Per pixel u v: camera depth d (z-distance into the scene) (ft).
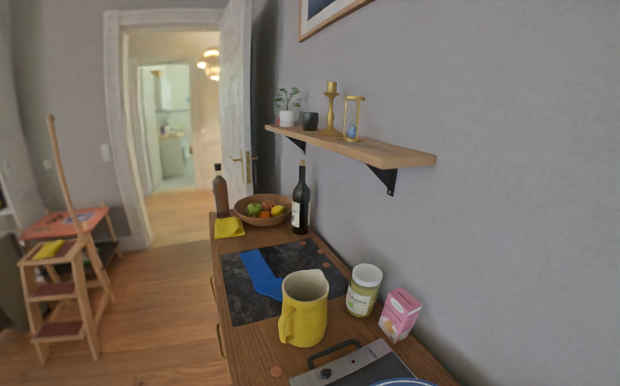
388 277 1.948
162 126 15.119
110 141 5.430
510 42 0.779
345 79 2.217
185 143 17.594
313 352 1.460
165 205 10.327
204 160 12.311
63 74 4.157
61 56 3.960
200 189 12.639
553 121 0.686
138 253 6.505
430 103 1.355
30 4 3.022
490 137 1.011
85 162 5.228
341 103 2.354
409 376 1.112
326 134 2.043
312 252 2.731
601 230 0.528
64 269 4.268
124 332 3.694
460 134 1.189
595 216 0.552
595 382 0.454
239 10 3.614
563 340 0.620
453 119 1.216
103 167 5.541
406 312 1.375
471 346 1.124
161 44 9.262
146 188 11.251
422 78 1.370
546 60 0.649
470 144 1.136
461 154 1.203
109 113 5.112
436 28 1.161
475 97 1.049
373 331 1.630
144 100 10.431
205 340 3.976
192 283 5.586
